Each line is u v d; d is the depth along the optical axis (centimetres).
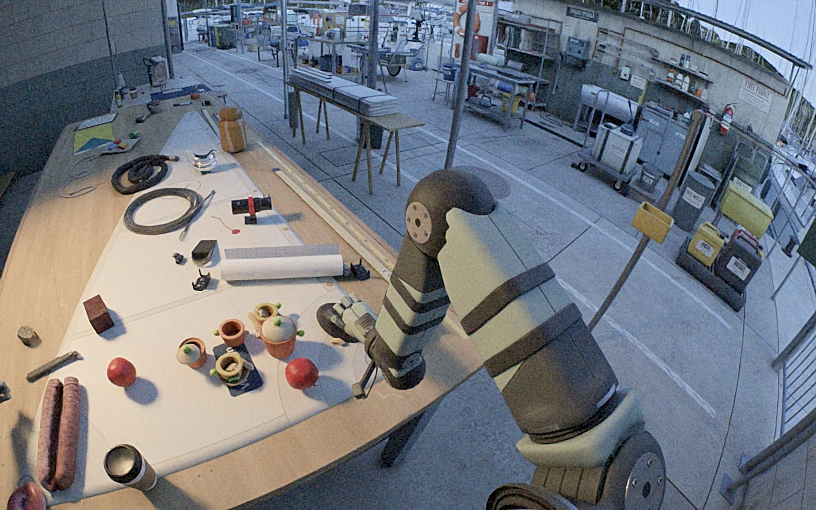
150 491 43.5
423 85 632.4
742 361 108.4
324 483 108.1
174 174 136.8
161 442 51.4
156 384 61.4
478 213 28.2
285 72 403.0
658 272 190.8
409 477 108.5
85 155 160.5
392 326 40.9
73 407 51.4
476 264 25.8
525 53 538.4
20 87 282.4
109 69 331.6
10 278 82.9
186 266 91.0
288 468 49.4
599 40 400.4
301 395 61.3
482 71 419.7
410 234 32.6
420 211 30.5
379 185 292.6
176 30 1138.4
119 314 75.8
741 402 87.8
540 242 226.6
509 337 23.2
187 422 55.3
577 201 277.0
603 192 294.4
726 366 111.2
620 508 12.5
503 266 24.6
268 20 1442.7
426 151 355.9
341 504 101.1
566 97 496.3
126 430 52.3
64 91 315.0
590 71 437.0
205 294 82.7
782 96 154.4
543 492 15.4
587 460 15.9
